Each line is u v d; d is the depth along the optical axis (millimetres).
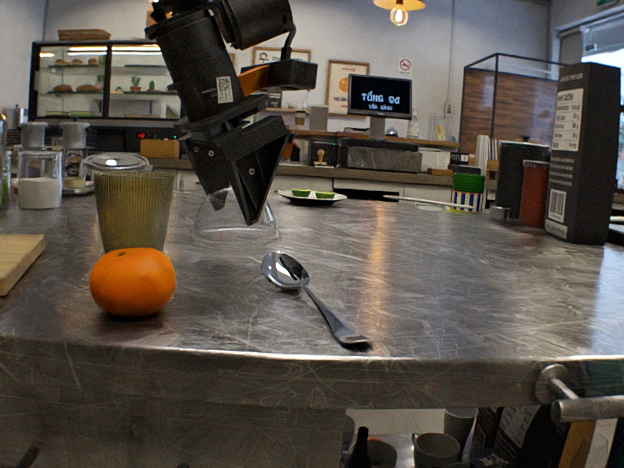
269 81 531
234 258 619
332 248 716
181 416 382
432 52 5155
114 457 386
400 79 2687
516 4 5101
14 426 377
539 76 5260
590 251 835
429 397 364
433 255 715
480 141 2901
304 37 5056
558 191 952
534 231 1020
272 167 512
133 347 345
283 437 390
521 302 510
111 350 343
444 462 1162
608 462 359
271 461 394
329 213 1056
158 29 472
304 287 469
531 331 424
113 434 382
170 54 476
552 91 4871
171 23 462
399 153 2488
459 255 726
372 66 5149
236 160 501
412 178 2455
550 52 5162
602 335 418
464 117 4917
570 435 1104
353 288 527
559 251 813
